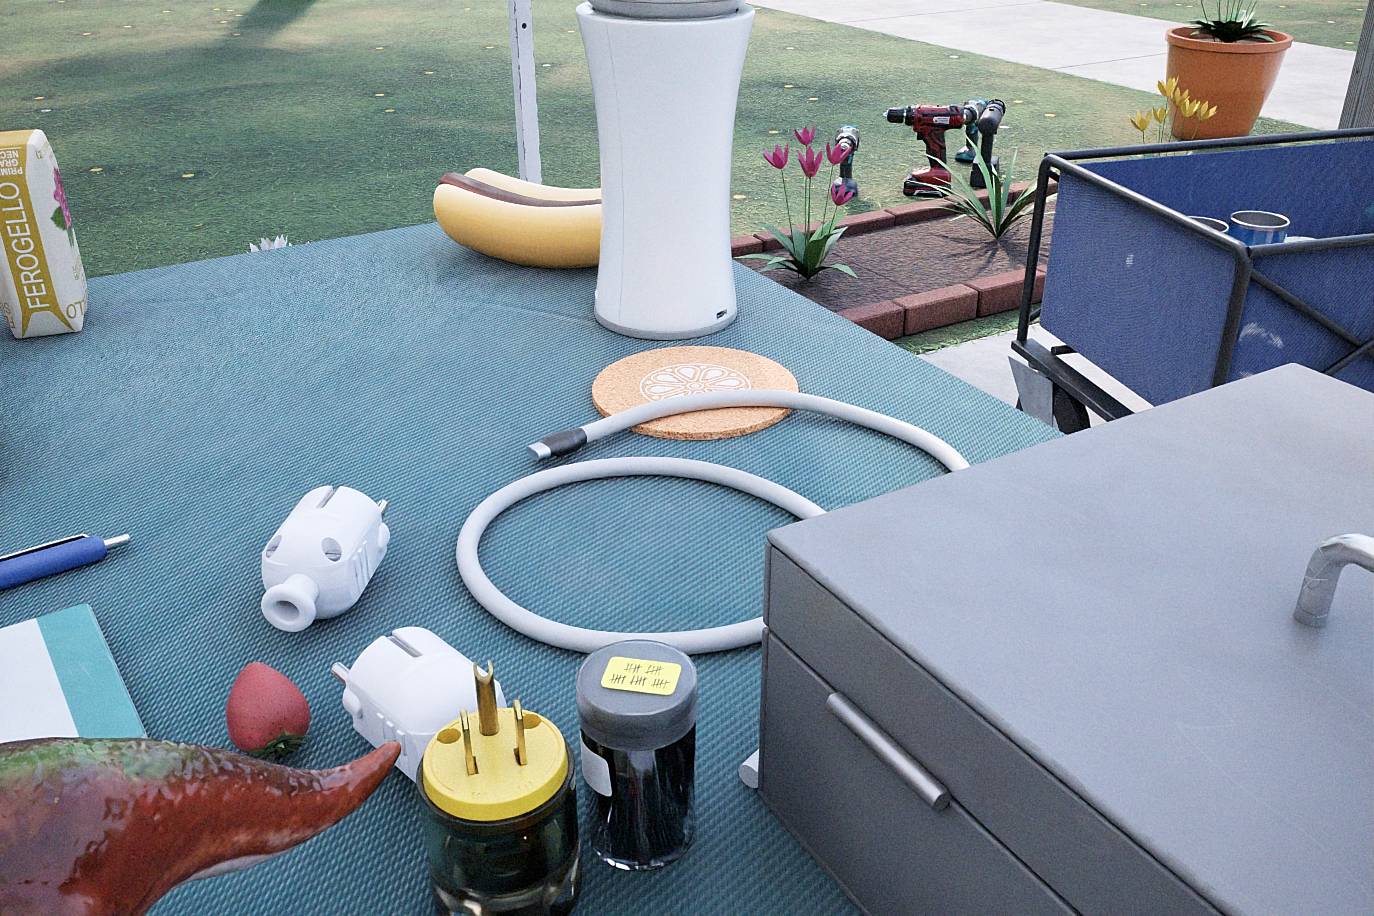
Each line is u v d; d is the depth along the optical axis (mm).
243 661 409
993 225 3161
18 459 537
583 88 4889
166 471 527
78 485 516
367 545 430
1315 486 329
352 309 696
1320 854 214
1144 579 290
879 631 275
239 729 353
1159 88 3199
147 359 634
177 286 731
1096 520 314
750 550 469
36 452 543
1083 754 236
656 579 452
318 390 600
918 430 541
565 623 428
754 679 400
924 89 4848
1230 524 312
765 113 4481
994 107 3590
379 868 329
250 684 360
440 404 585
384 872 328
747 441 550
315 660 409
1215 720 245
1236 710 248
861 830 304
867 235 3091
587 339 656
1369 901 204
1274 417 366
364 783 287
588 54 605
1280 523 312
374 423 567
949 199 3273
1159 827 219
